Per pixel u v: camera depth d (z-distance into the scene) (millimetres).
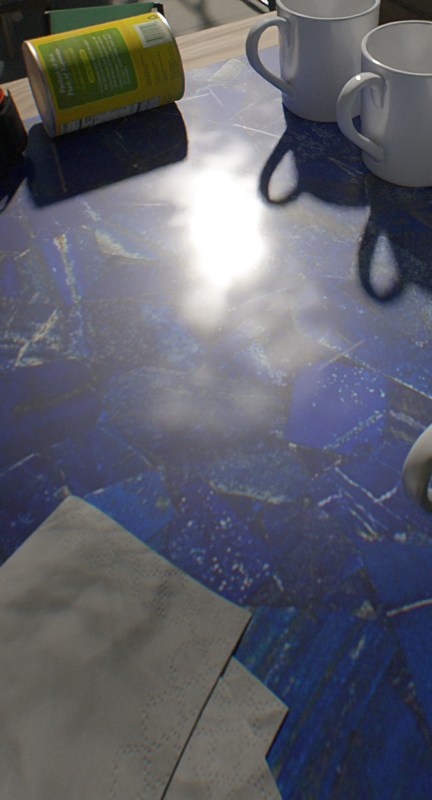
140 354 411
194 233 493
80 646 280
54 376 398
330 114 601
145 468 354
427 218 508
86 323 429
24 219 504
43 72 542
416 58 568
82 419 376
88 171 549
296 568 316
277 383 396
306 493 345
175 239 488
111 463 356
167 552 321
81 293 448
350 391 392
